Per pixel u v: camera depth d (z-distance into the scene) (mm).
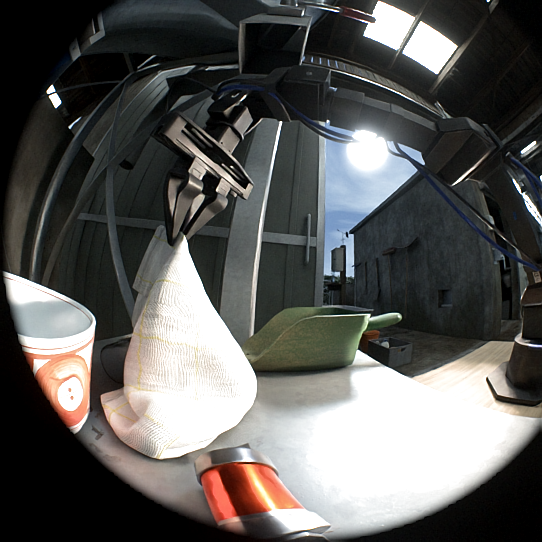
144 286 146
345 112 175
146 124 699
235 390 107
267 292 937
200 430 52
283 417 106
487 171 170
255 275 358
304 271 1008
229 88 144
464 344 1435
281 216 1078
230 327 314
